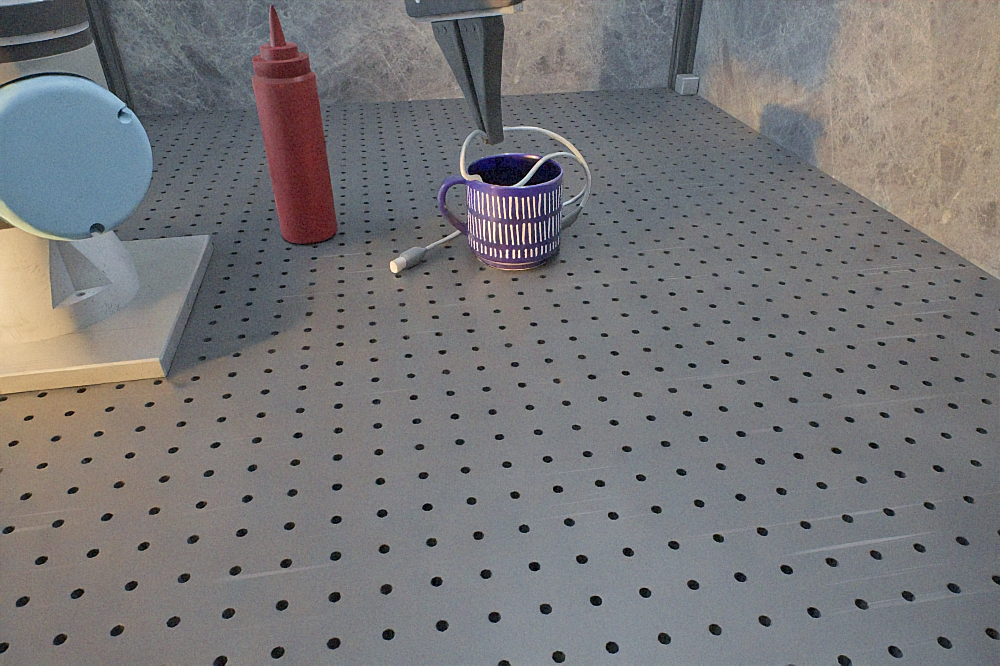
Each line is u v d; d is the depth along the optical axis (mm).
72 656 318
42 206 372
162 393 481
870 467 415
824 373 495
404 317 562
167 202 768
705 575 352
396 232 698
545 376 494
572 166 855
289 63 588
